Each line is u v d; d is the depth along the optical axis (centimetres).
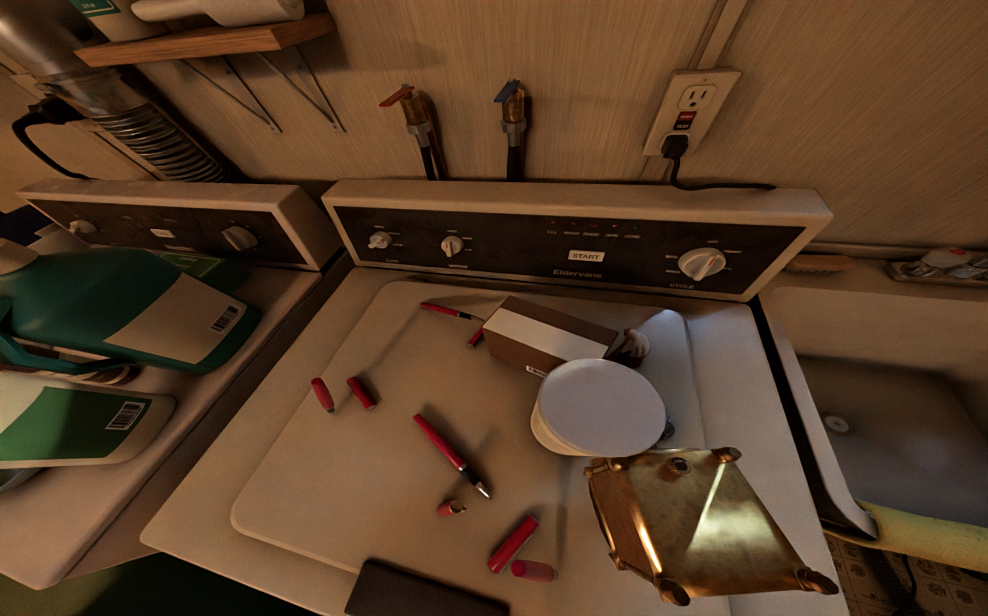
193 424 42.0
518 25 35.6
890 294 50.2
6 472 38.7
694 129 39.3
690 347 39.0
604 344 28.3
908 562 83.2
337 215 49.6
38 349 37.7
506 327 30.6
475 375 39.3
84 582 81.7
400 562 27.8
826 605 24.7
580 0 32.6
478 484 30.4
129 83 49.8
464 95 44.2
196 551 31.5
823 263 52.0
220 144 63.2
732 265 40.2
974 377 62.9
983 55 30.5
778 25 31.4
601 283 48.3
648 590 25.1
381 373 40.9
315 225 55.9
